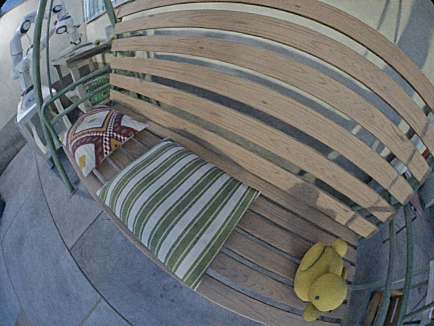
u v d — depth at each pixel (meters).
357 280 0.560
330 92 0.249
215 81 0.366
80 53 0.478
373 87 0.185
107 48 0.686
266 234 0.379
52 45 0.658
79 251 0.548
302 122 0.313
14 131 0.672
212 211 0.311
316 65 0.482
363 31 0.132
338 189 0.331
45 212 0.598
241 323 0.473
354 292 0.510
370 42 0.137
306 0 0.158
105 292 0.462
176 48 0.361
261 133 0.377
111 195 0.314
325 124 0.287
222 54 0.320
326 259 0.253
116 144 0.452
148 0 0.290
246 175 0.500
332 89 0.243
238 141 1.047
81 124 0.433
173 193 0.314
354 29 0.143
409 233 0.160
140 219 0.279
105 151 0.421
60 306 0.285
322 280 0.190
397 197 0.229
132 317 0.419
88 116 0.473
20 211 0.500
